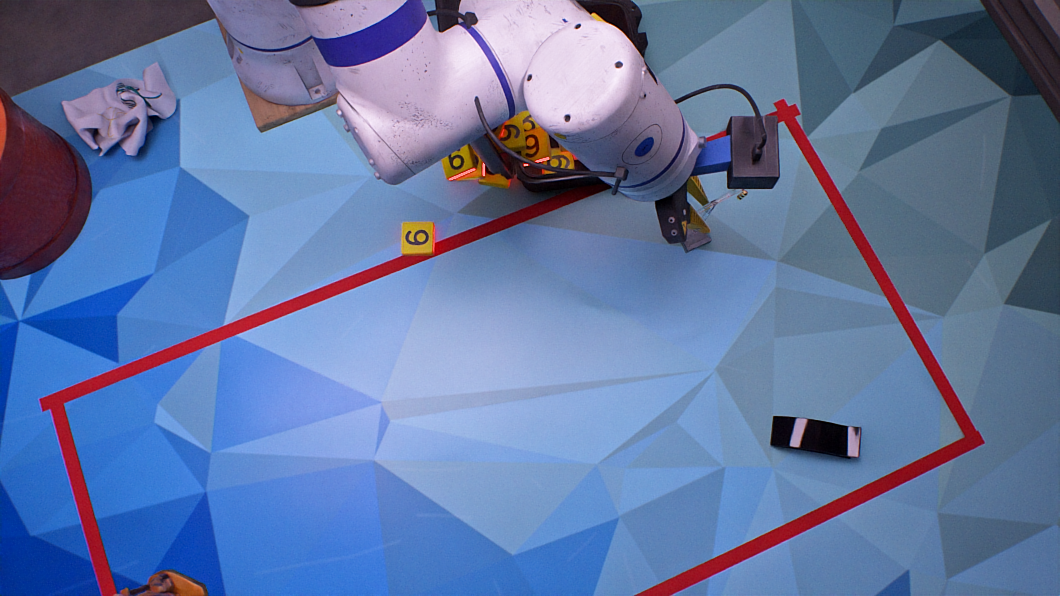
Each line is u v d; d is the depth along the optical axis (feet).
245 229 3.364
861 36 3.642
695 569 3.054
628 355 3.257
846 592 3.041
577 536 3.079
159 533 3.055
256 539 3.056
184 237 3.352
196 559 3.034
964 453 3.178
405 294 3.305
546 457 3.151
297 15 2.955
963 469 3.162
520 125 3.175
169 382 3.200
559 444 3.164
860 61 3.609
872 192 3.451
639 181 2.220
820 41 3.631
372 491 3.108
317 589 3.015
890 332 3.297
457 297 3.306
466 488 3.117
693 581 3.043
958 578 3.058
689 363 3.252
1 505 3.069
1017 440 3.194
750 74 3.582
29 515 3.062
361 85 2.005
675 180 2.317
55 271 3.307
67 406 3.169
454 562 3.048
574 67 1.901
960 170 3.484
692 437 3.179
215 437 3.149
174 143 3.457
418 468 3.133
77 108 3.374
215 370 3.215
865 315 3.314
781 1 3.680
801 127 3.522
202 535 3.056
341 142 3.469
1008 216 3.434
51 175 3.091
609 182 2.272
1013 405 3.229
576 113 1.872
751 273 3.351
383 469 3.130
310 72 3.316
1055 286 3.359
